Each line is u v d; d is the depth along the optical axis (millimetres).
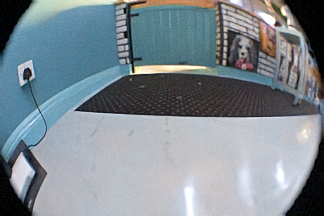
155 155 229
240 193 109
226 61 856
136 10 731
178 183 164
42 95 266
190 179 169
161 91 572
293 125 190
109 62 853
